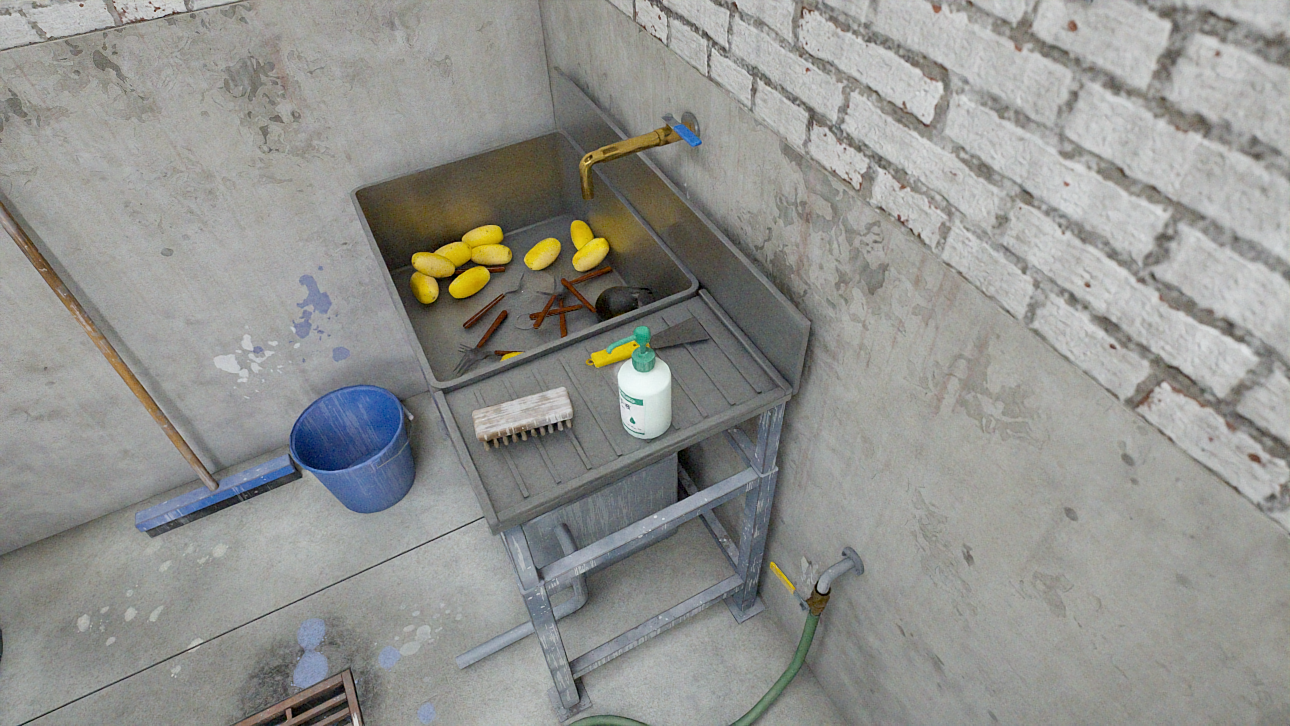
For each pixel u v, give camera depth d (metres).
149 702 1.670
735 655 1.701
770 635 1.730
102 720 1.647
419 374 2.228
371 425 2.065
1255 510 0.589
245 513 2.006
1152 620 0.723
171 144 1.495
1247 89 0.489
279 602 1.826
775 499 1.488
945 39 0.695
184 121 1.479
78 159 1.434
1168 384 0.619
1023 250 0.704
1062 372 0.710
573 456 1.085
